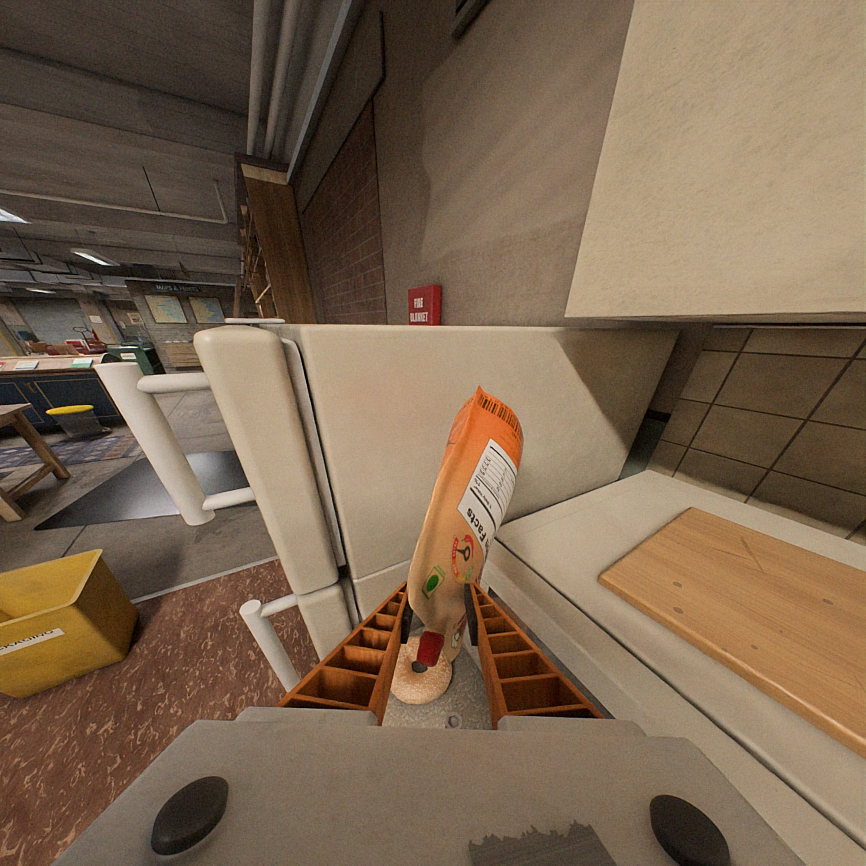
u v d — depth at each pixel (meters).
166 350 7.319
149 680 1.028
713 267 0.193
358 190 1.309
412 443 0.308
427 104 0.829
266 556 1.582
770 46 0.154
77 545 1.646
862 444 0.358
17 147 2.732
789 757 0.160
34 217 3.838
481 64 0.659
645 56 0.194
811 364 0.375
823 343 0.363
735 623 0.219
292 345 0.232
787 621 0.221
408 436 0.302
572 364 0.372
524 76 0.587
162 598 1.334
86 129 2.044
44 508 1.969
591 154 0.526
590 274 0.259
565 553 0.303
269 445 0.239
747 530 0.320
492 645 0.086
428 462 0.332
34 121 1.968
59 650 0.951
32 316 12.637
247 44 1.700
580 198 0.560
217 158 2.387
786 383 0.397
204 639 1.163
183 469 0.250
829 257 0.156
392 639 0.084
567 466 0.485
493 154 0.693
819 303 0.162
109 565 1.513
